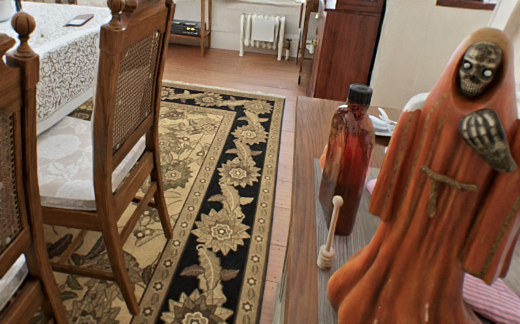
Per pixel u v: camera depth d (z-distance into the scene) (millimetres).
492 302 408
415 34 1884
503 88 243
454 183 264
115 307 1184
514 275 471
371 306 352
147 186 1763
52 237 1437
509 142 252
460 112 256
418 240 303
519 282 464
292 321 394
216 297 1242
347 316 369
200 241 1467
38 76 612
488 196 266
